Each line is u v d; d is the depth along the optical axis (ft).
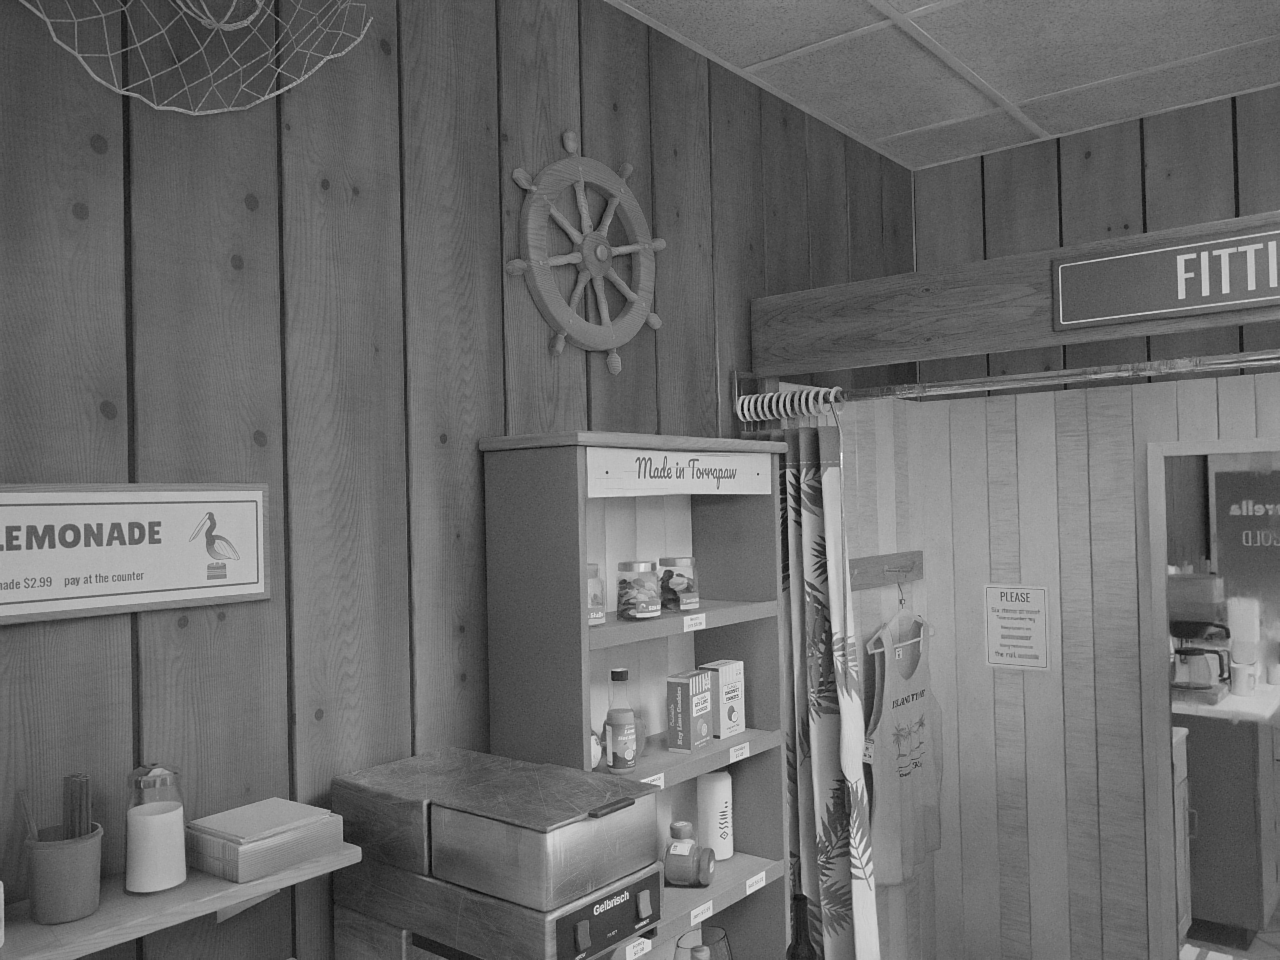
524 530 5.126
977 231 9.342
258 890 3.779
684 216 6.866
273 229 4.492
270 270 4.476
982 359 9.317
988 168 9.277
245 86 4.407
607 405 6.200
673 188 6.779
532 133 5.764
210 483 4.180
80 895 3.450
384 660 4.886
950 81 7.677
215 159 4.292
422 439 5.099
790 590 6.796
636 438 5.179
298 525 4.548
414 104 5.118
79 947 3.294
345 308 4.770
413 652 5.039
